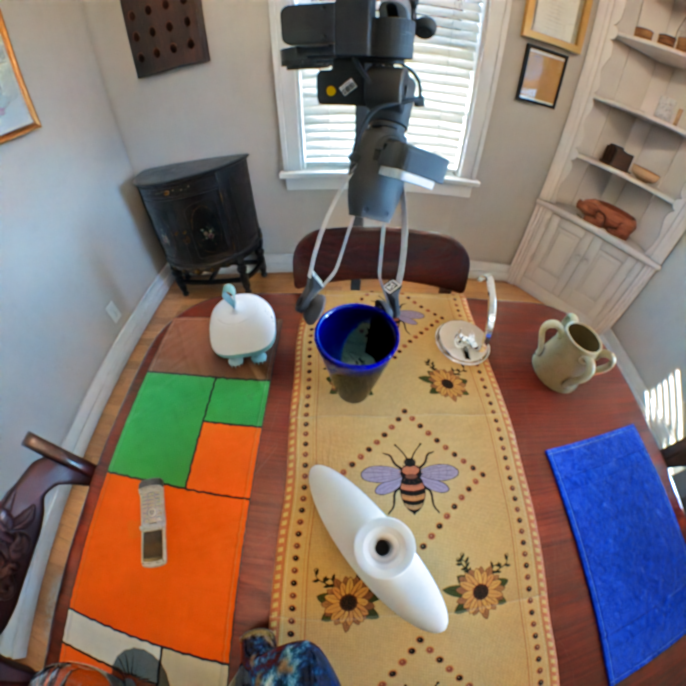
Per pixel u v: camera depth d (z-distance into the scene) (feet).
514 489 1.051
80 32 2.173
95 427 3.719
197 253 4.538
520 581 0.802
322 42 0.607
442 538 0.953
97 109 3.077
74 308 3.411
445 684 0.591
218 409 1.343
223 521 1.003
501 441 1.203
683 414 2.746
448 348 1.539
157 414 1.312
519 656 0.615
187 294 5.705
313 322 1.071
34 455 2.578
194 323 1.732
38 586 2.039
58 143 2.594
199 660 0.641
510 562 0.858
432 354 1.554
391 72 0.673
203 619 0.745
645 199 3.281
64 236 3.075
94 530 0.907
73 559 0.808
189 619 0.738
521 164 4.072
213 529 0.978
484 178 4.383
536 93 3.075
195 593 0.807
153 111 3.529
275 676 0.477
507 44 2.658
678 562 0.663
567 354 1.248
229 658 0.660
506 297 5.643
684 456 0.953
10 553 0.646
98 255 3.816
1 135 1.721
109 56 2.694
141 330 5.028
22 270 2.465
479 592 0.801
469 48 2.851
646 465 1.011
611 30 1.941
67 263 3.200
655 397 3.329
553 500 1.001
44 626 1.751
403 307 1.798
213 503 1.049
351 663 0.667
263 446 1.229
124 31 2.457
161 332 1.690
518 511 0.987
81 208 3.300
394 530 0.649
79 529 0.899
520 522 0.956
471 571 0.857
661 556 0.710
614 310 4.232
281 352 1.579
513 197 4.576
